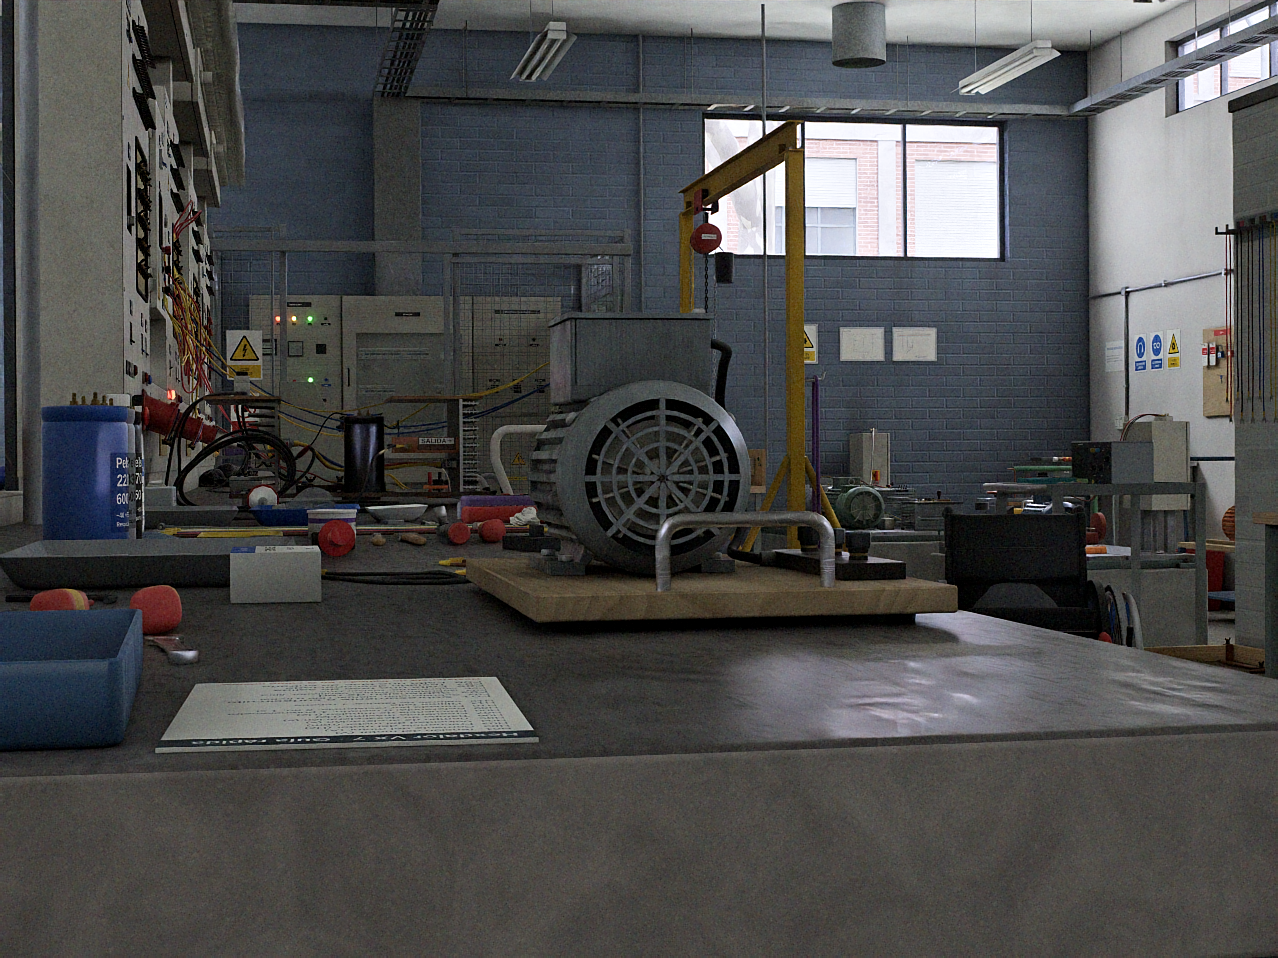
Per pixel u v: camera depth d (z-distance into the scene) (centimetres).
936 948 76.3
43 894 70.0
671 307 1299.0
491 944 73.0
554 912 73.5
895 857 76.0
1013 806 76.9
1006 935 76.9
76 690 74.2
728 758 74.7
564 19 1244.5
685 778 74.4
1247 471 610.9
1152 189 1254.7
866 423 1325.1
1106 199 1324.4
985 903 76.7
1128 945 77.8
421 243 1102.1
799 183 756.4
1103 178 1328.8
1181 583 853.0
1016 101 1343.4
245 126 1245.7
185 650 106.4
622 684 94.7
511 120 1277.8
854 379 1323.2
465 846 72.8
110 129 365.6
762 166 796.7
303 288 1253.5
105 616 99.3
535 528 229.8
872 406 1325.7
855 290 1322.8
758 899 75.0
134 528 216.1
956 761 76.4
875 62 1216.3
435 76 1268.2
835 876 75.5
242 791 71.3
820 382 1318.7
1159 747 78.0
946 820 76.4
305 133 1252.9
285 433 591.6
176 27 516.9
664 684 94.5
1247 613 611.6
